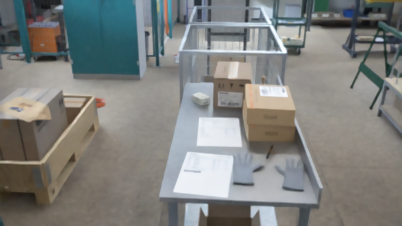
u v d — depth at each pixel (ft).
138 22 15.644
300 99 14.506
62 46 19.102
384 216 8.550
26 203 8.951
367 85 15.836
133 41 15.656
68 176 9.927
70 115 11.448
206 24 10.475
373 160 10.643
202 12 26.416
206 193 4.780
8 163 8.480
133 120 12.880
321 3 25.140
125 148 11.219
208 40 13.811
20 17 17.442
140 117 13.088
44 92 10.757
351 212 8.671
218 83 6.885
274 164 5.378
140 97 14.663
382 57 19.368
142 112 13.449
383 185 9.595
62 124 11.071
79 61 16.174
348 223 8.344
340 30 24.650
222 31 13.747
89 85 15.797
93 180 9.778
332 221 8.402
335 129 12.309
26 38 17.938
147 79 16.445
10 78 16.537
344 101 14.340
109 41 15.722
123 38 15.631
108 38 15.672
